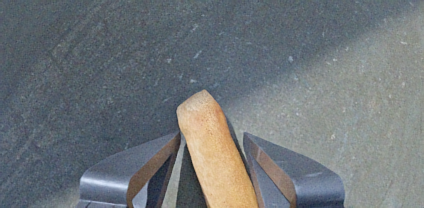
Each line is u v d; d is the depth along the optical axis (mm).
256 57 168
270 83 163
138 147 103
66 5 190
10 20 190
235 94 161
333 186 67
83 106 162
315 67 165
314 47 170
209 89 163
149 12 183
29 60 175
